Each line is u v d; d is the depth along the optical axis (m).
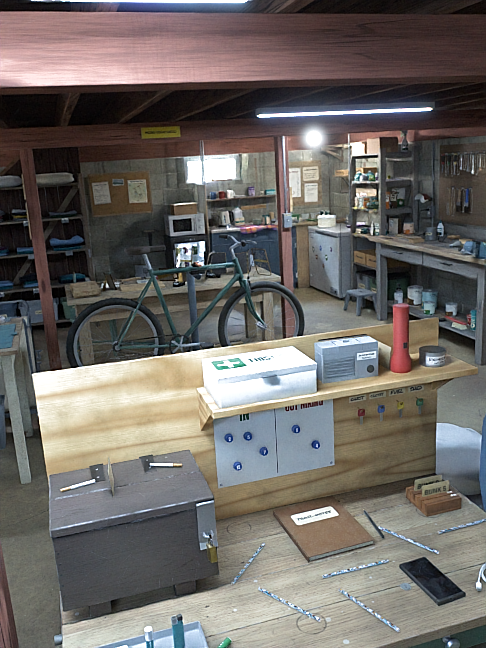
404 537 1.672
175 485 1.519
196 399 1.714
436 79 1.635
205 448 1.755
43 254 4.812
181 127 4.874
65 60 1.324
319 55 1.477
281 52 1.450
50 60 1.316
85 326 4.852
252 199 8.846
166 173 8.429
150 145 8.281
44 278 4.854
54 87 1.350
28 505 3.453
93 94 4.402
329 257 7.949
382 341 1.844
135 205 8.386
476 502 2.320
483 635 1.457
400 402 1.882
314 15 1.453
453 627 1.367
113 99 4.725
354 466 1.913
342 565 1.584
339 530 1.705
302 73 1.475
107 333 6.954
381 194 6.784
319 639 1.346
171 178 8.457
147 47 1.365
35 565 2.922
